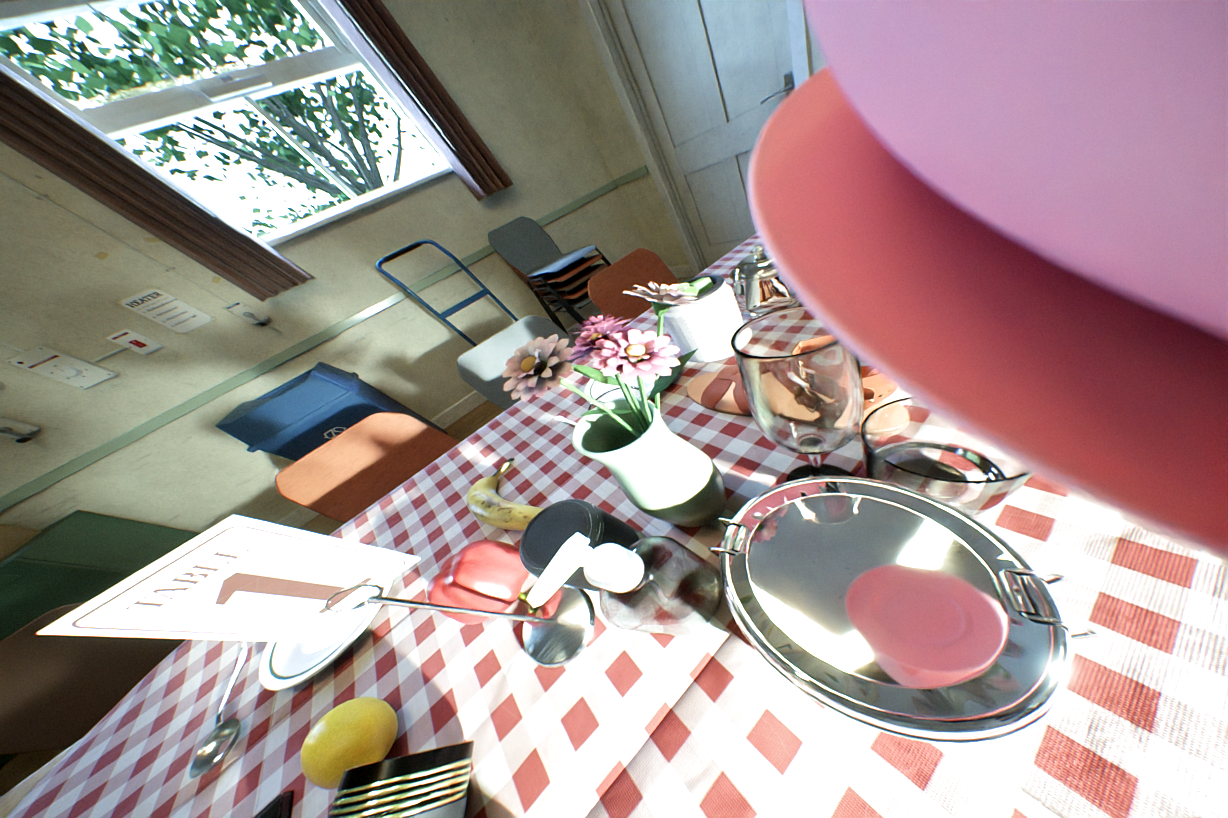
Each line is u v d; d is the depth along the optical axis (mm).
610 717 223
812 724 186
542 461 479
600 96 1968
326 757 231
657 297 157
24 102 1051
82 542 1393
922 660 137
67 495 1484
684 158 2062
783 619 166
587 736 220
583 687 243
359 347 1910
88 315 1346
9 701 657
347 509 864
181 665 430
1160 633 163
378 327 1928
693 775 189
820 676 143
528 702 249
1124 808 134
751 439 361
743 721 197
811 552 184
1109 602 177
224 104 1383
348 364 1909
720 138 1845
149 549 1537
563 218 2323
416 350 2087
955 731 119
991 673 127
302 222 1621
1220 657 151
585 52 1810
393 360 2034
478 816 211
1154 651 160
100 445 1479
